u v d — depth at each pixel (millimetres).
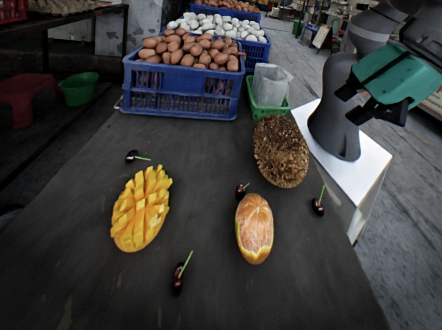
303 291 241
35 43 1535
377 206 952
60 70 1426
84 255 239
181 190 331
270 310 222
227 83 517
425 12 257
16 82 1099
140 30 1553
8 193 755
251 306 223
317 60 3082
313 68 2695
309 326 216
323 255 278
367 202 733
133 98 484
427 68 235
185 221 290
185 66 476
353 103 683
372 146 728
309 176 398
